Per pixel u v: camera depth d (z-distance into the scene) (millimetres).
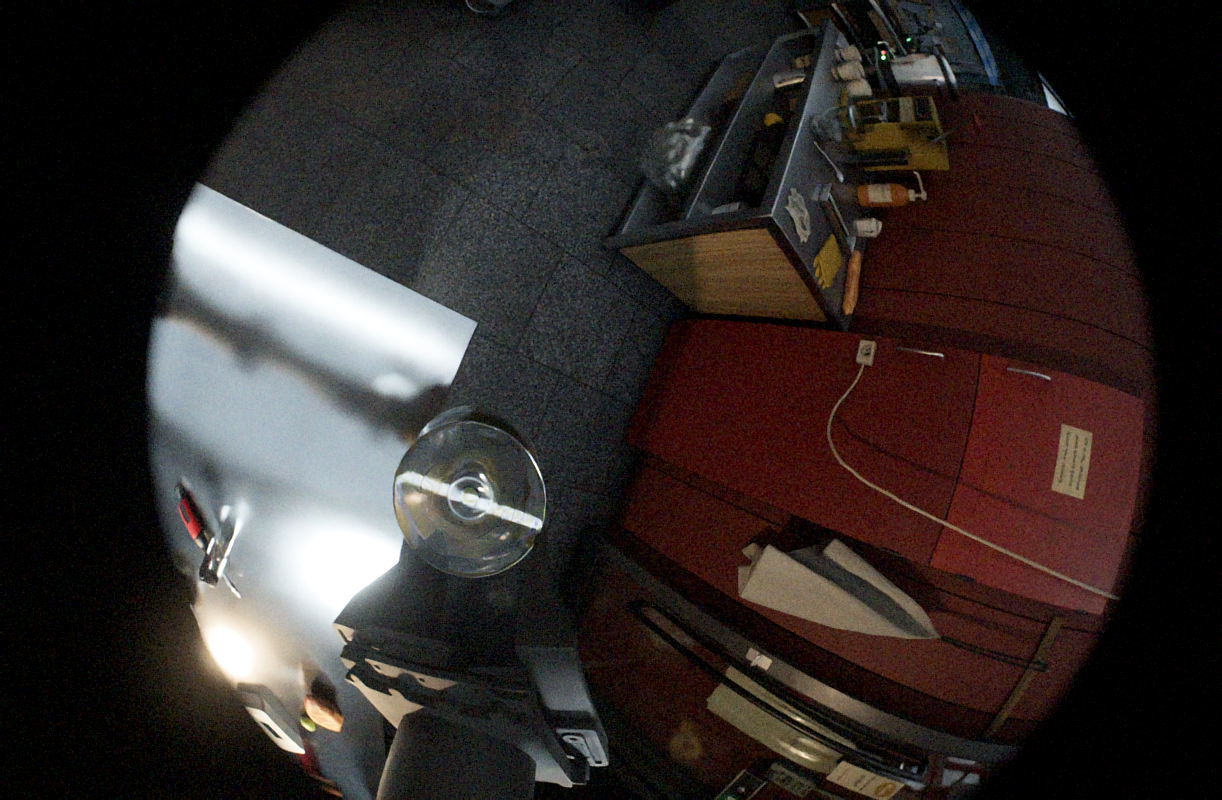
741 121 1084
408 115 743
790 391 1131
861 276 1204
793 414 1098
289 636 224
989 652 475
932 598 727
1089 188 419
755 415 1190
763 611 1053
